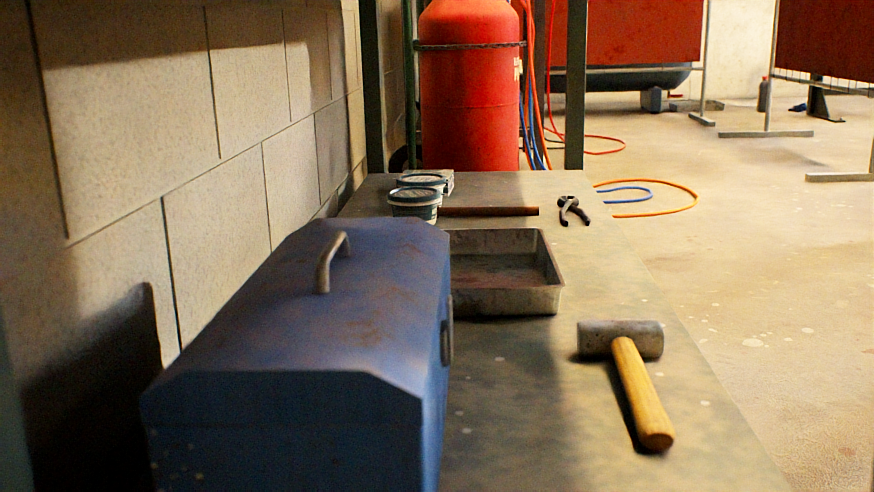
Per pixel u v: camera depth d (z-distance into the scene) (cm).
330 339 62.6
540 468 76.9
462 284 130.4
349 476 59.4
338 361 58.4
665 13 475.1
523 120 283.9
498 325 113.1
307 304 70.5
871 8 308.7
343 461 59.1
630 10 475.7
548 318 115.1
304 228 98.9
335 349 60.6
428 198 165.2
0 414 48.1
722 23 595.8
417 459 58.7
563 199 184.4
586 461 77.9
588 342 99.8
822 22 352.7
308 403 58.0
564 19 479.4
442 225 169.3
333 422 58.3
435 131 248.2
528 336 108.8
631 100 615.2
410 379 59.1
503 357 102.3
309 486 59.9
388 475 59.2
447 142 246.4
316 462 59.3
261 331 64.6
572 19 215.3
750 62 602.3
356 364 57.8
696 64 605.0
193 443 59.4
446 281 93.2
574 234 159.2
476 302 115.1
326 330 64.4
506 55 241.5
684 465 76.8
